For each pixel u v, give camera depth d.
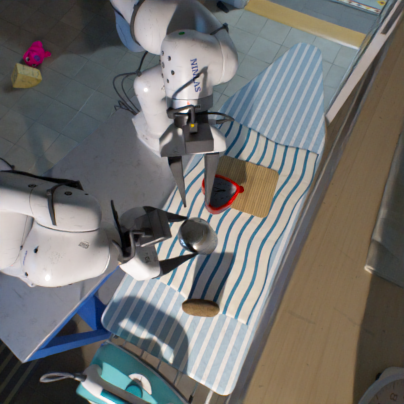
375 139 0.349
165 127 0.945
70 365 1.523
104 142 1.036
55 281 0.363
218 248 0.845
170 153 0.513
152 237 0.411
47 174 0.991
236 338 0.765
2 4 2.402
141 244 0.416
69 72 2.183
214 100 2.106
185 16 0.476
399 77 0.381
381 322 0.280
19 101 2.089
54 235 0.355
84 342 1.151
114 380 0.688
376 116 0.360
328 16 2.385
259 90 1.046
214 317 0.782
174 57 0.423
